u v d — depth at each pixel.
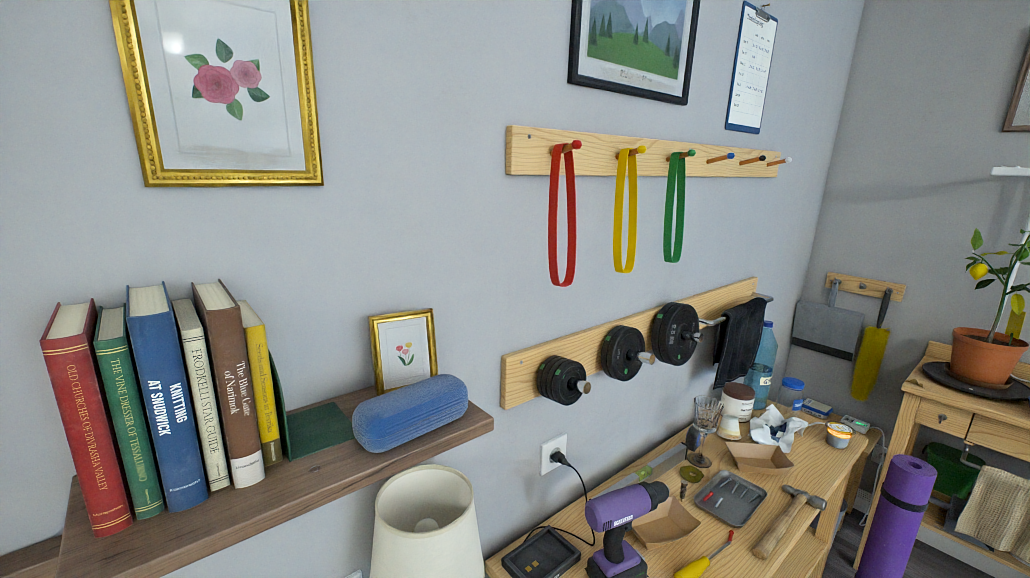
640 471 1.303
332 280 0.655
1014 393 1.414
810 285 2.050
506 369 0.906
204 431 0.474
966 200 1.622
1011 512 1.318
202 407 0.467
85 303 0.477
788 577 1.454
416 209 0.716
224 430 0.487
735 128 1.313
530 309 0.937
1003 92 1.515
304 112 0.570
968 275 1.648
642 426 1.372
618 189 0.957
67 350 0.382
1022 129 1.486
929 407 1.488
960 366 1.488
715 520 1.130
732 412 1.568
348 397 0.694
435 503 0.841
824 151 1.846
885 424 1.912
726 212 1.408
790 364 2.168
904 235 1.769
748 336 1.483
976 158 1.587
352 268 0.671
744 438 1.479
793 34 1.426
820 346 2.022
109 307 0.501
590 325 1.084
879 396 1.913
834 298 1.947
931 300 1.737
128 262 0.503
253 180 0.550
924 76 1.657
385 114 0.650
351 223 0.654
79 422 0.398
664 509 1.139
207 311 0.441
